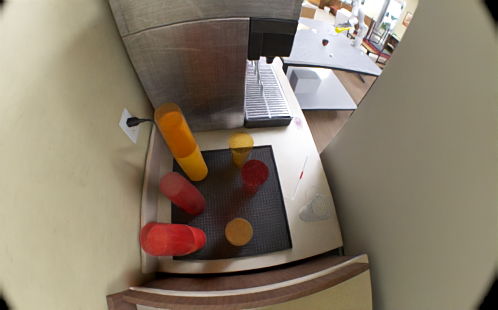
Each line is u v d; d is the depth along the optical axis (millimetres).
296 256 514
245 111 747
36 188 124
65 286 110
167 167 669
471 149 110
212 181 645
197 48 403
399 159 330
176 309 236
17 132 87
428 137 230
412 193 280
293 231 561
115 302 197
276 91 902
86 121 275
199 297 295
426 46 173
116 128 405
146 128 613
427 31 151
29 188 108
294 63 1255
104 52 309
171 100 556
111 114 378
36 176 128
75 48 198
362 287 300
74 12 150
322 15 5183
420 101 240
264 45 443
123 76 428
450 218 149
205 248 518
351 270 292
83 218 231
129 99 478
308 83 1790
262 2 307
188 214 576
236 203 606
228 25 356
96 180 300
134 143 511
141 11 268
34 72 105
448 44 110
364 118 460
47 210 139
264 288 323
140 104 561
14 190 74
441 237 162
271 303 257
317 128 1950
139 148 546
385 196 381
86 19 198
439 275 123
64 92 195
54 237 137
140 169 539
